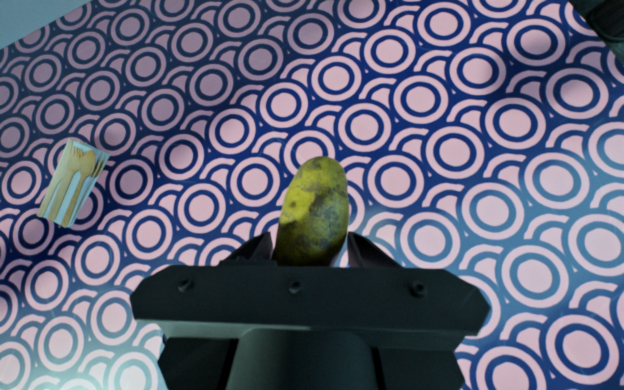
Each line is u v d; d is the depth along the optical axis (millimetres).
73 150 433
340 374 69
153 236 428
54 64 513
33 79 513
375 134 411
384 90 421
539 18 410
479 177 382
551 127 381
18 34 526
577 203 360
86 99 489
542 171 373
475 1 428
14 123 500
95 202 451
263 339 78
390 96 419
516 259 358
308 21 460
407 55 427
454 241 371
